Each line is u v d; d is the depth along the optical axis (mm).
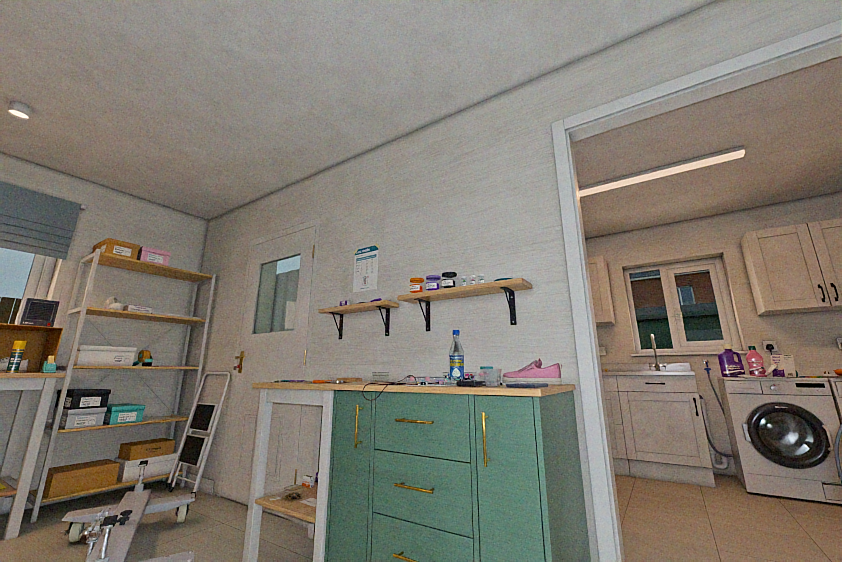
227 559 1794
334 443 1525
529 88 1977
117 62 1856
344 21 1644
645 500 2599
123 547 1492
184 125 2333
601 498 1388
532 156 1878
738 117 2273
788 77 1963
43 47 1768
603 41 1747
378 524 1326
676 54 1597
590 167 2828
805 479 2569
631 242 4067
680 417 3049
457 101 2134
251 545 1722
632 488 2870
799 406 2662
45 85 2002
